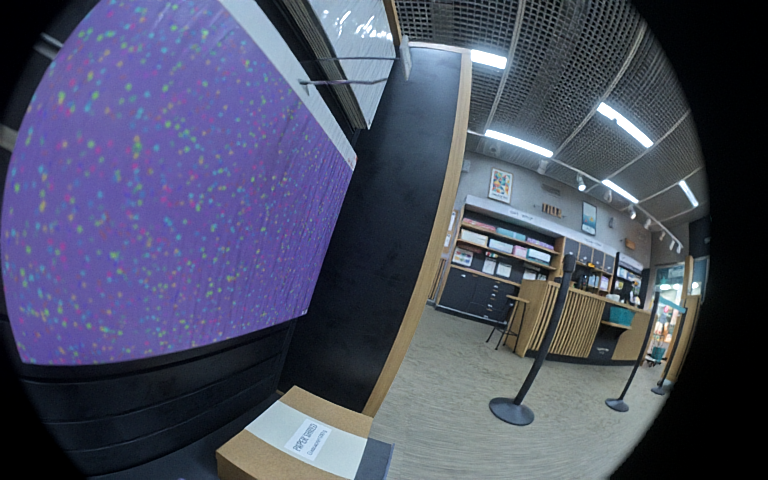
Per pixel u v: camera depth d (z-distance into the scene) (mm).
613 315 1217
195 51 113
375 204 539
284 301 363
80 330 69
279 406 347
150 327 139
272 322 342
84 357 66
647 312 874
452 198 484
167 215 146
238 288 251
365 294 508
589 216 3224
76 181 66
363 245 530
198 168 164
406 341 457
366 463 319
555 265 3263
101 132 74
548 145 2933
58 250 56
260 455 204
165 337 156
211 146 169
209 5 96
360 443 293
